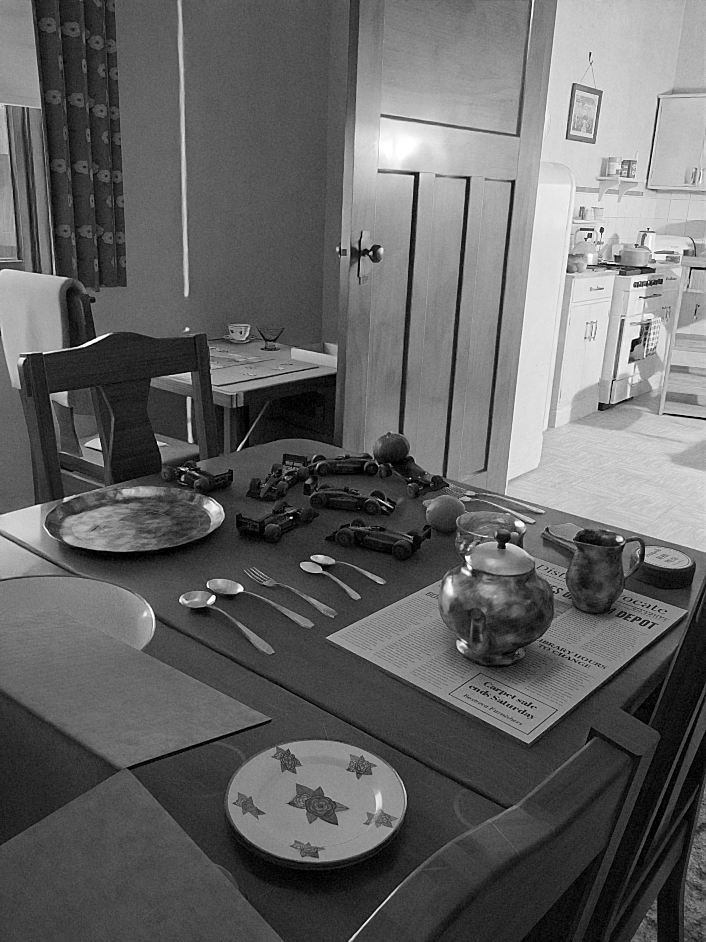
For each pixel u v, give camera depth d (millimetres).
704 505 3808
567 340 4861
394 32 2391
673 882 1258
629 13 5577
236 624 1031
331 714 896
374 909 647
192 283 3284
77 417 3025
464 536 1169
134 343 1588
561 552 1322
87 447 2655
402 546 1258
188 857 459
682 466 4368
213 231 3304
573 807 420
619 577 1095
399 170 2534
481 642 889
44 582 977
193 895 443
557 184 3675
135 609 935
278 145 3460
